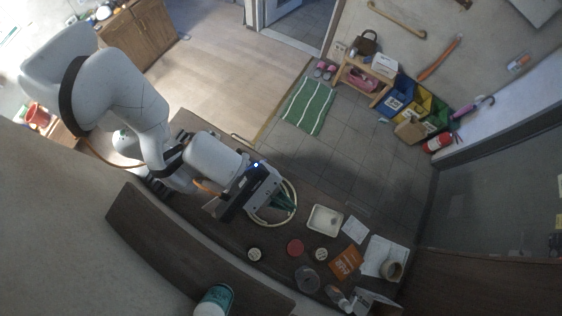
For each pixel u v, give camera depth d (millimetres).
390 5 1135
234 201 309
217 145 354
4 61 724
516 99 761
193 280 277
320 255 647
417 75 1481
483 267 318
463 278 364
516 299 171
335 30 1645
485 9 662
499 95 951
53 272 120
